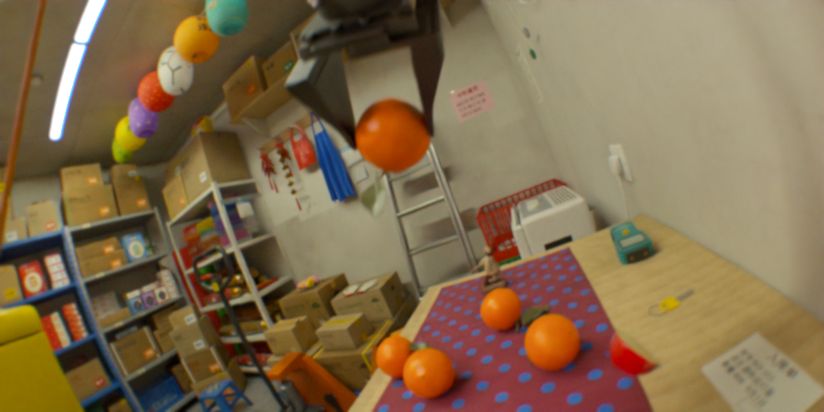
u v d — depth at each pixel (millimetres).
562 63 769
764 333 139
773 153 151
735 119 196
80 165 1872
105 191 1920
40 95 918
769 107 141
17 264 1071
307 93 196
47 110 1060
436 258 2126
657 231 452
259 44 2076
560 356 256
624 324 289
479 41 1812
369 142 219
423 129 225
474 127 1914
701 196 311
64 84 1021
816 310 101
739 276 222
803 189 118
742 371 127
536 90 1378
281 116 2366
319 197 2354
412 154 225
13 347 353
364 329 1669
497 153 1894
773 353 113
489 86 1843
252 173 2559
